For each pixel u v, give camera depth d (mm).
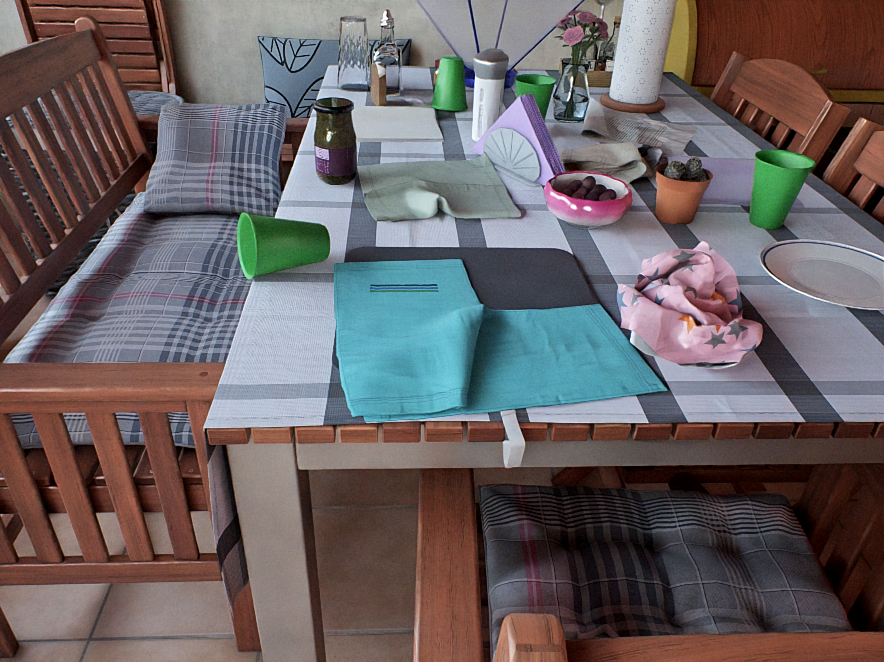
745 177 1270
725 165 1290
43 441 1021
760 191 1064
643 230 1072
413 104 1616
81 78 1700
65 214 1517
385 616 1384
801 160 1069
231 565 812
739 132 1517
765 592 876
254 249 933
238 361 752
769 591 876
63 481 1066
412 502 1638
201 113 1827
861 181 1255
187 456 1136
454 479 819
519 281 915
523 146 1208
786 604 860
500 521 971
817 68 2034
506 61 1320
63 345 1302
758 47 2008
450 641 646
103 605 1384
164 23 2315
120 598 1398
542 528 953
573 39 1412
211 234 1706
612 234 1056
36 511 1097
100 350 1281
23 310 1310
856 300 896
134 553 1160
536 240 1030
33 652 1297
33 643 1312
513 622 370
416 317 828
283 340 789
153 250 1616
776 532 960
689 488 1134
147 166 1960
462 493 801
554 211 1048
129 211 1842
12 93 1393
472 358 743
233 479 737
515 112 1208
